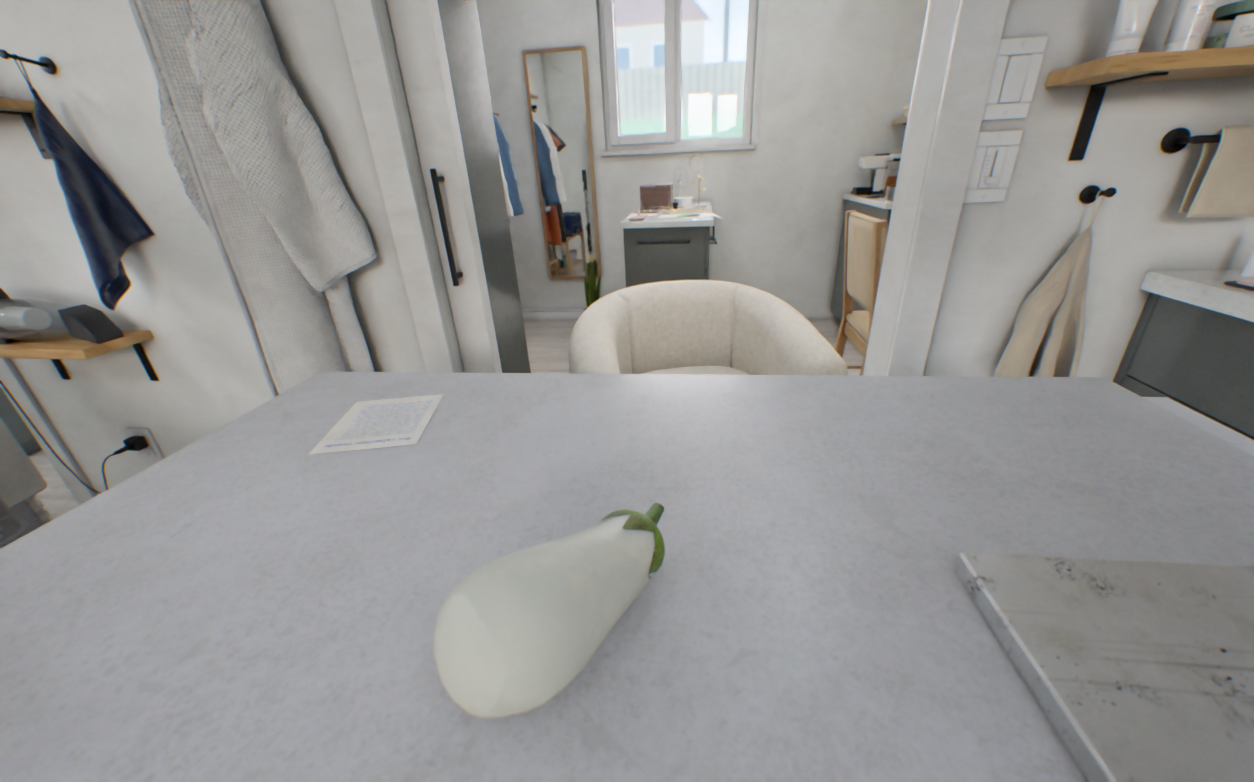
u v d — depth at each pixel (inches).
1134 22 26.53
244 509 16.80
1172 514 14.72
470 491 17.22
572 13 120.65
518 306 60.31
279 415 23.46
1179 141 31.15
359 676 10.99
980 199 34.32
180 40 31.34
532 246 147.05
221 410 51.58
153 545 15.30
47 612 13.03
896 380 24.25
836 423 20.57
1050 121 32.07
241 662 11.44
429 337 44.11
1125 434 18.88
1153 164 32.39
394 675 10.98
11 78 39.23
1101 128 31.90
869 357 44.80
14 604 13.33
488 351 46.36
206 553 14.87
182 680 11.08
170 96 31.86
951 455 18.06
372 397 24.94
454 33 43.84
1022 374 36.78
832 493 16.30
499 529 15.33
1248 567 11.97
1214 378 31.13
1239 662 9.80
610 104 128.99
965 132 32.45
